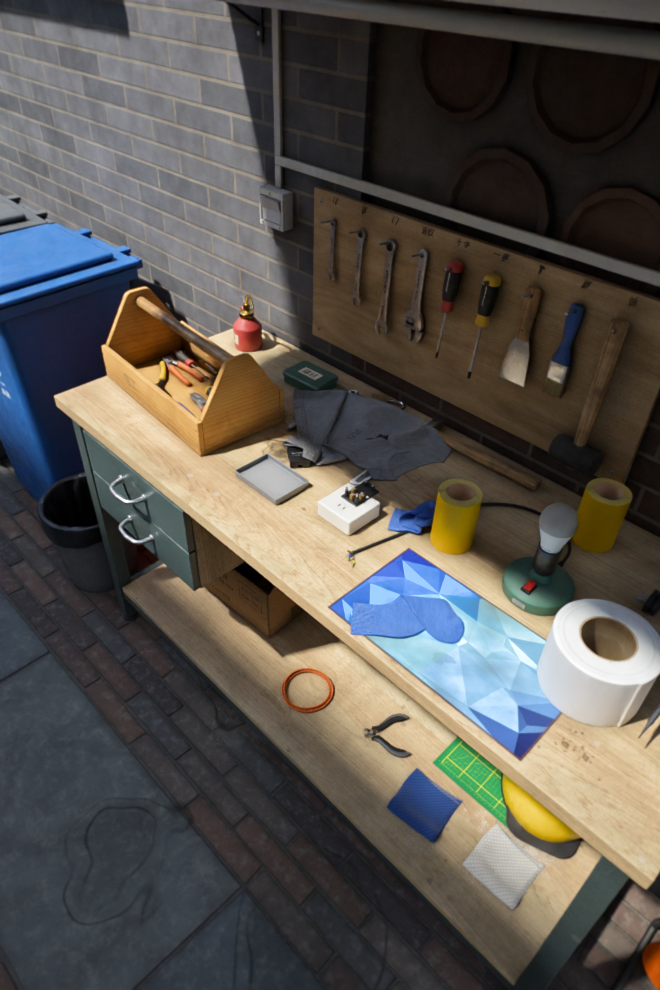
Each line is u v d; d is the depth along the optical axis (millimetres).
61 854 1592
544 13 1071
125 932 1473
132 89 1885
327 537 1276
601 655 1051
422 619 1120
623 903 1544
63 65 2081
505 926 1358
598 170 1115
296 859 1598
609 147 1088
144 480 1510
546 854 1466
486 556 1248
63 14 1964
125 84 1898
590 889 964
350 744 1651
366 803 1541
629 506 1328
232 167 1729
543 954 1144
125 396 1634
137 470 1451
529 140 1175
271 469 1424
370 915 1515
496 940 1338
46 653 2028
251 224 1773
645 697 1025
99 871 1566
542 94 1119
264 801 1702
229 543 1278
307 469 1434
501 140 1211
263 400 1494
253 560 1236
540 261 1224
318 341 1786
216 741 1823
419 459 1469
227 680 1782
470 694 1020
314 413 1576
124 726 1850
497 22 854
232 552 1618
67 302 1965
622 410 1233
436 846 1473
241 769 1765
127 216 2198
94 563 2113
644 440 1245
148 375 1689
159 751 1797
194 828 1650
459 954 1459
